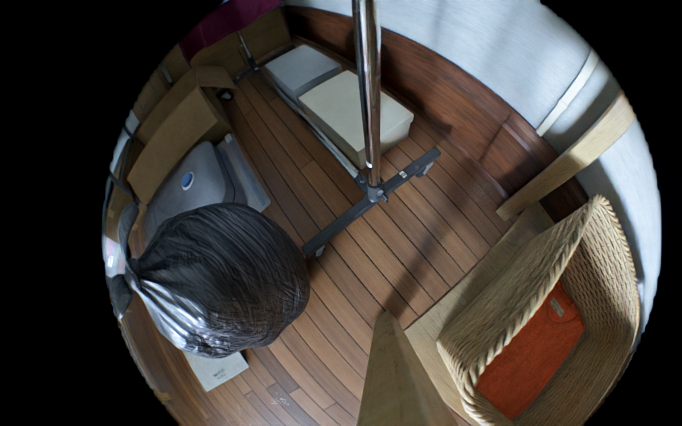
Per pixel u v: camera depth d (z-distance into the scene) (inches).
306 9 24.83
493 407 12.52
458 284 18.14
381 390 4.93
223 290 10.25
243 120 29.16
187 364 19.73
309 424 19.10
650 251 7.49
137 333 19.10
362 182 22.01
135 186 15.97
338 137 23.88
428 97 24.95
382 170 26.61
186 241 9.47
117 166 15.18
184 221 9.87
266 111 29.40
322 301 23.05
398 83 27.19
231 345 11.70
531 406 14.11
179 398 17.05
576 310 16.01
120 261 22.66
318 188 26.05
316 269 23.82
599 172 12.17
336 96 24.45
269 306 14.38
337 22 23.85
